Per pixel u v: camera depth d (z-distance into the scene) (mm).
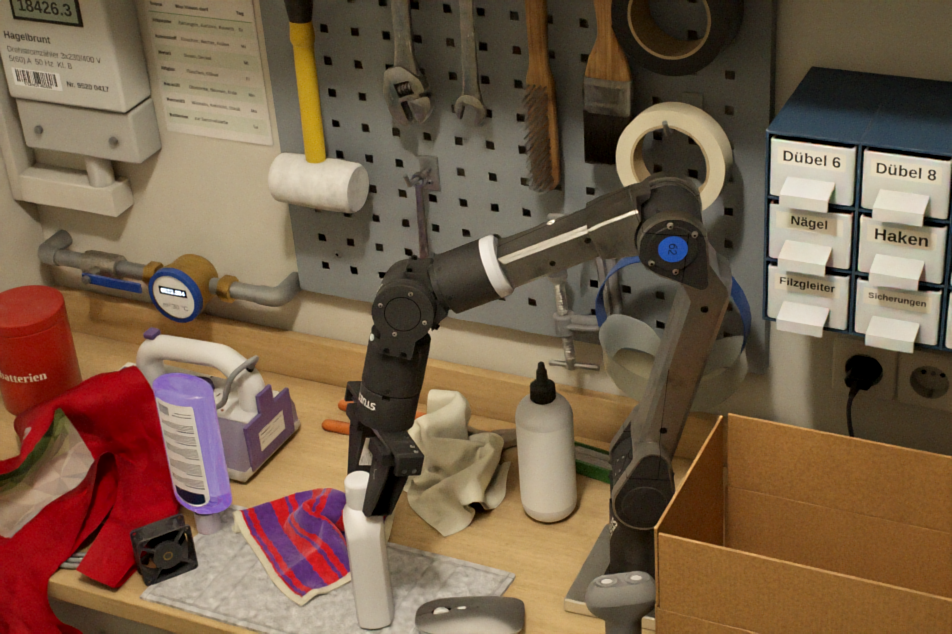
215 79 1978
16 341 2050
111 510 1939
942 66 1597
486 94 1807
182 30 1962
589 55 1691
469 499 1838
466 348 2025
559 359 1973
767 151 1549
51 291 2104
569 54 1740
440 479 1918
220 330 2162
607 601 1542
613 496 1653
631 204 1519
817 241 1571
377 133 1895
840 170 1524
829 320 1609
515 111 1803
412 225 1941
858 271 1573
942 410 1739
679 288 1592
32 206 2208
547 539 1840
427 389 2061
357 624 1739
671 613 1508
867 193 1525
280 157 1900
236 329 2149
